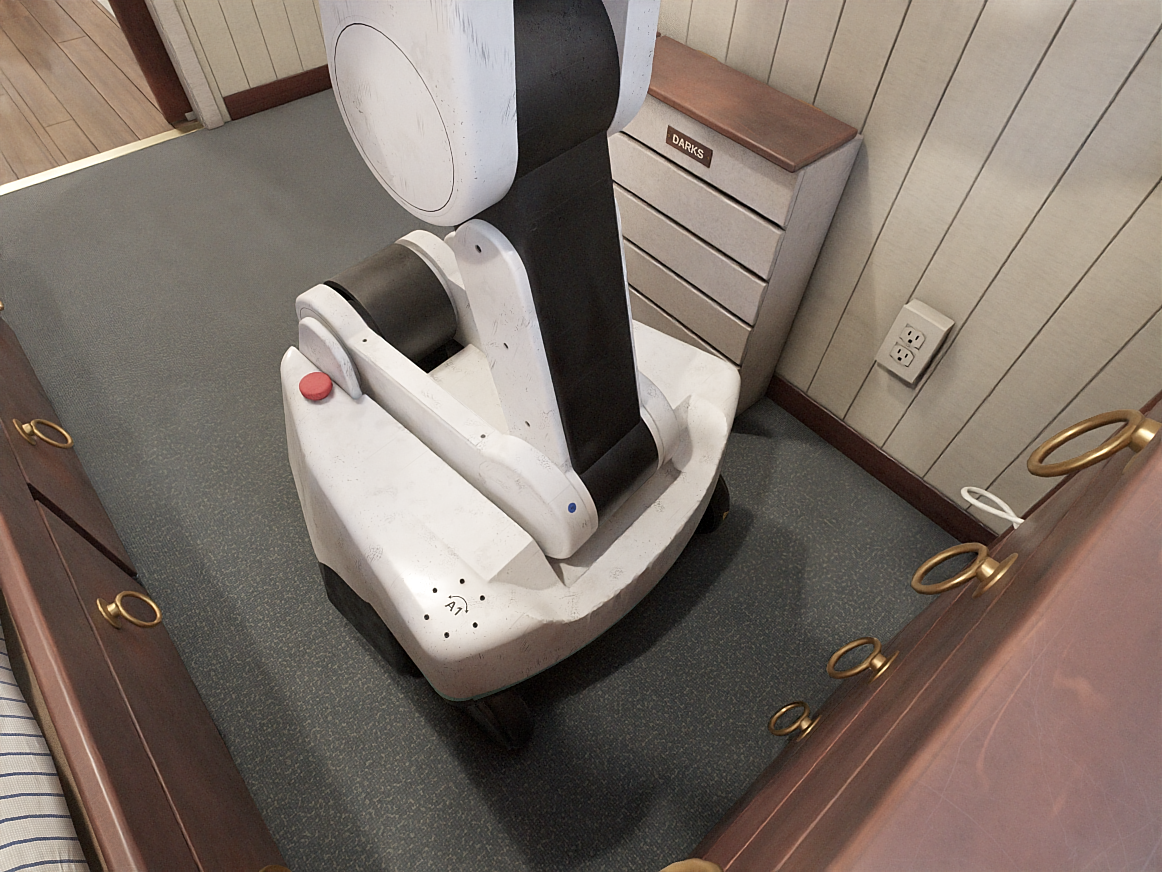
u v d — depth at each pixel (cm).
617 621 84.2
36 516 74.9
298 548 114.3
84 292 151.5
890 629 108.0
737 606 109.8
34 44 223.8
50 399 132.7
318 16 195.4
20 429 90.3
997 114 79.5
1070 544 23.5
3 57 217.7
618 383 68.8
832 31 89.3
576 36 45.8
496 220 52.7
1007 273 88.2
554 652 77.5
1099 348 84.3
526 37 43.5
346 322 83.0
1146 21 65.5
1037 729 18.4
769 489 123.7
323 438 81.8
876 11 83.8
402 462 80.0
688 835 90.0
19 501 72.8
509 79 41.6
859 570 114.2
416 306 87.9
